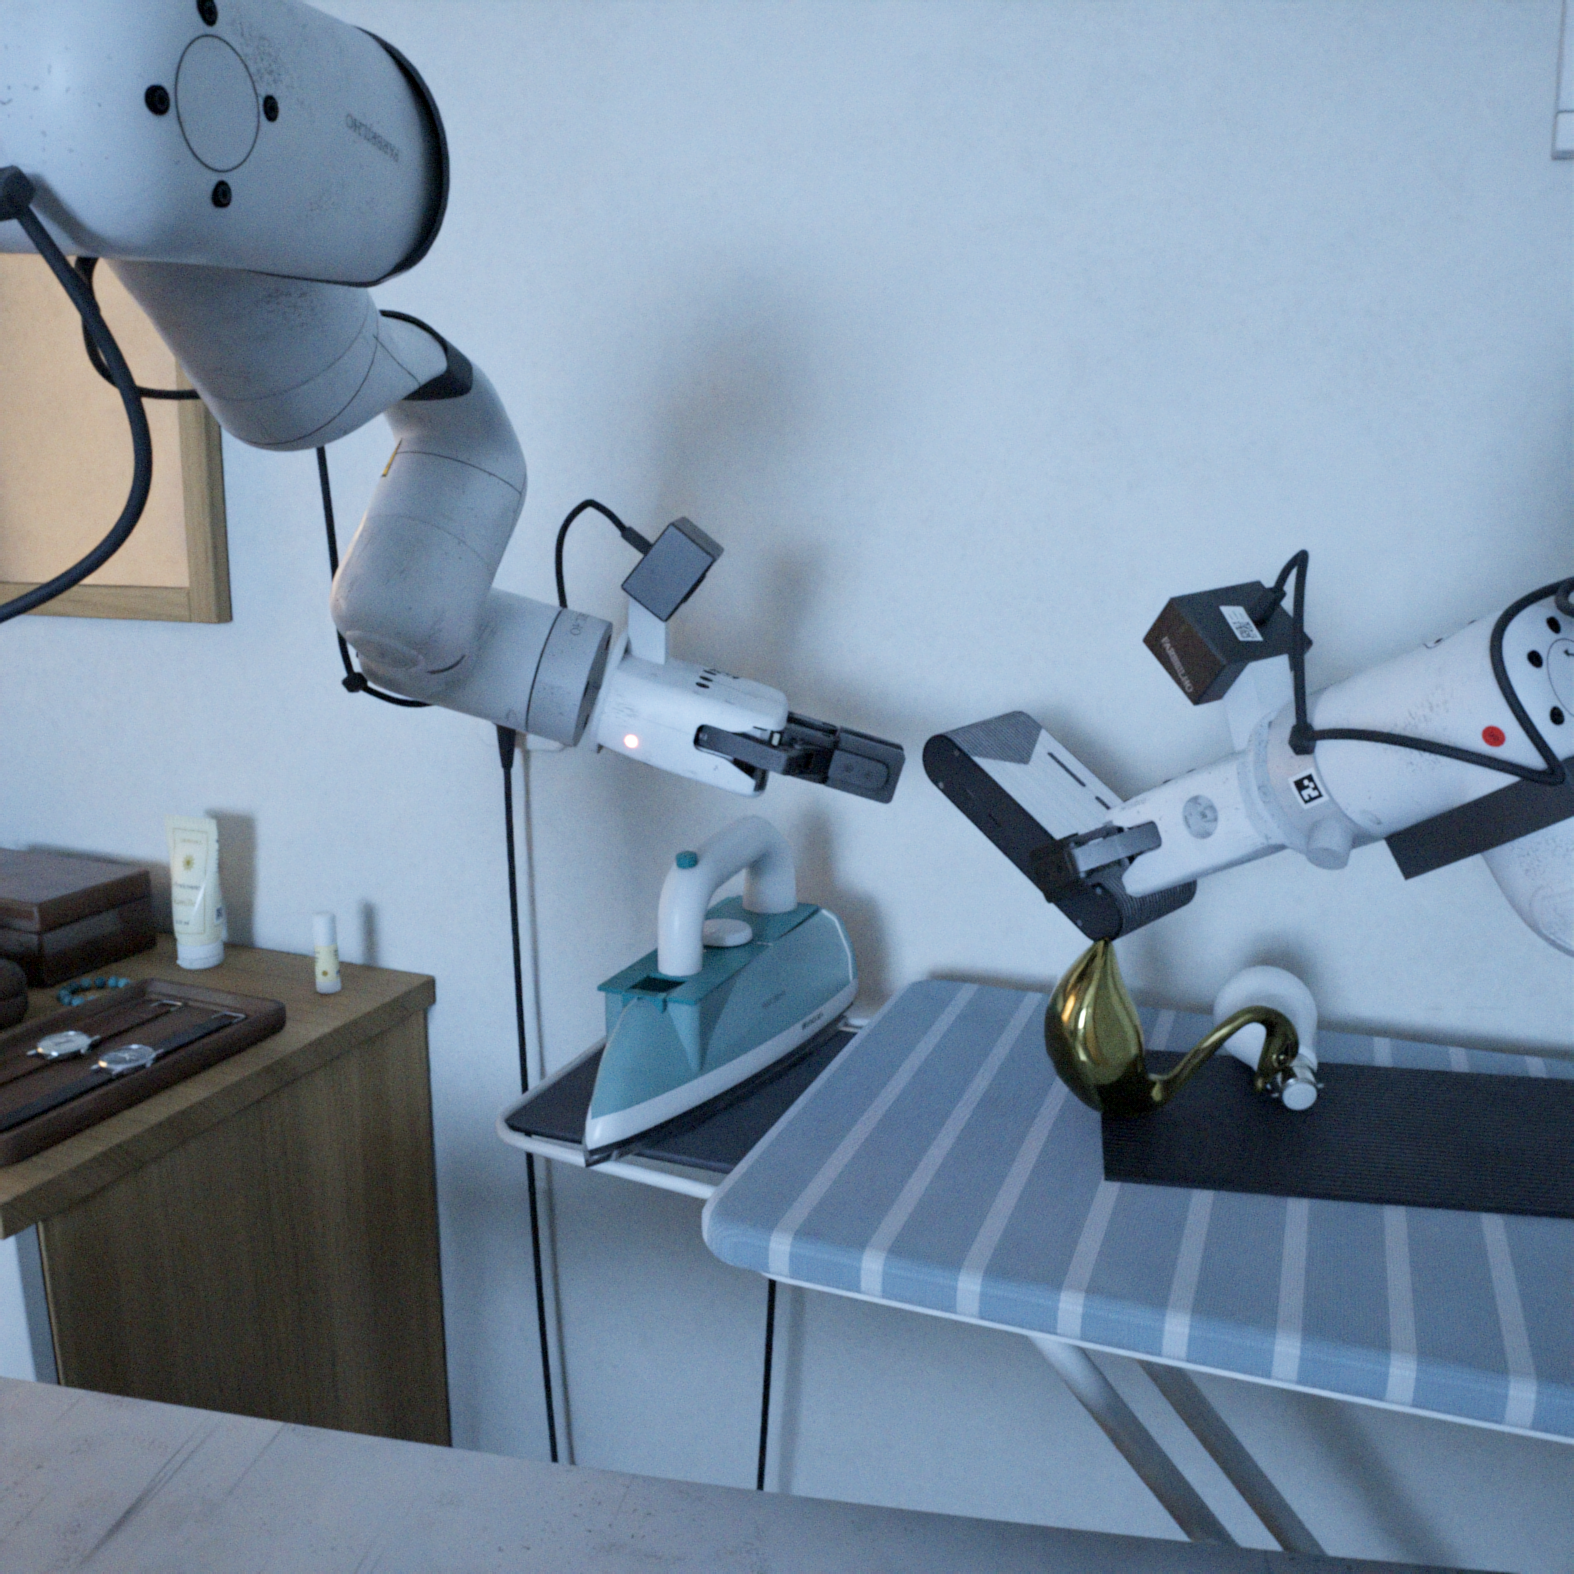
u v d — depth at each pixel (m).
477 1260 1.266
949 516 0.977
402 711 1.178
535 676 0.774
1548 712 0.529
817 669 1.035
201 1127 0.964
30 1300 0.849
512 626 0.771
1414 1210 0.667
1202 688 0.665
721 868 0.838
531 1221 1.187
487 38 1.033
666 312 1.024
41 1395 0.669
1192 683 0.670
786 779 1.061
